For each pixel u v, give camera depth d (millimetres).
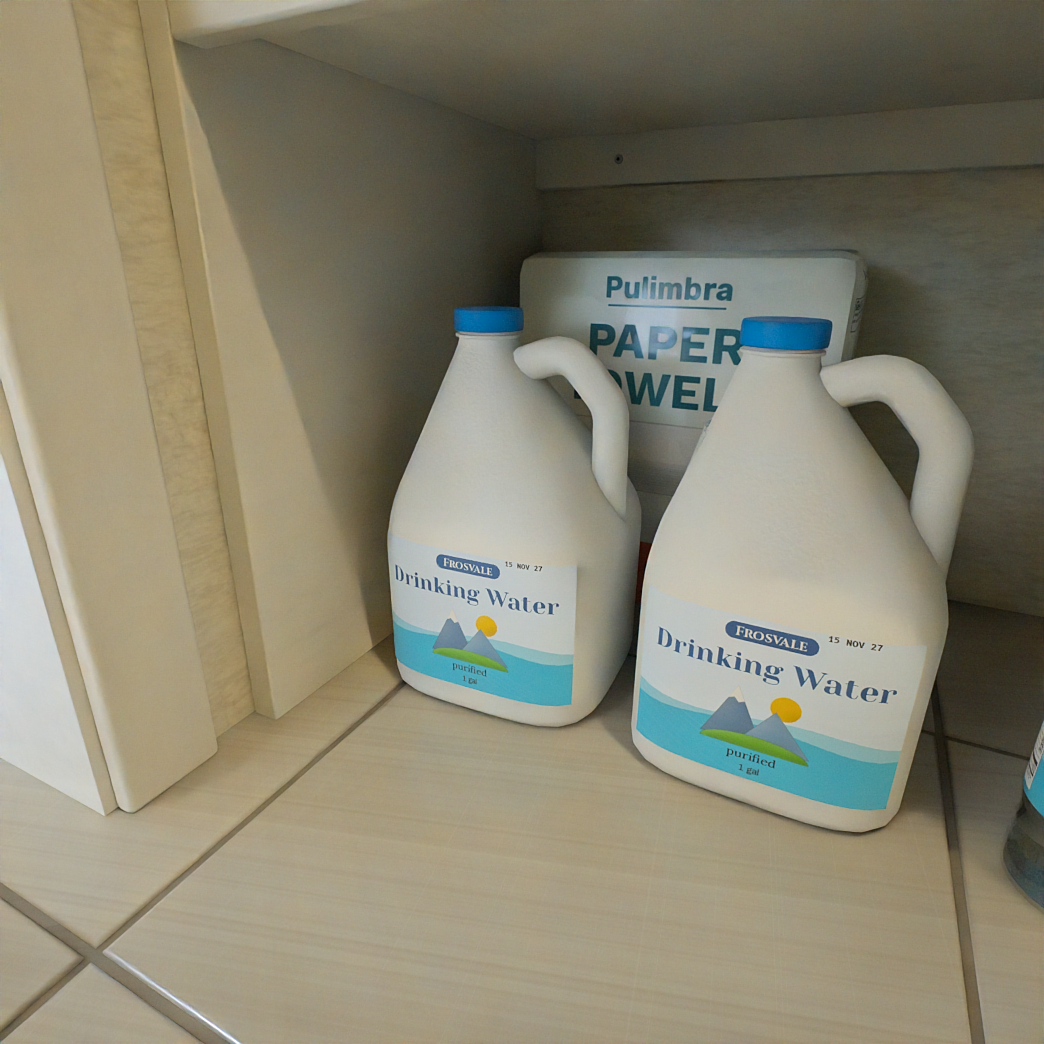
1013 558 559
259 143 346
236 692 424
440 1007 266
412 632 436
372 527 487
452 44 343
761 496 328
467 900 310
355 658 496
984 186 491
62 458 292
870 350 558
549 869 327
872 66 378
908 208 515
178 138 313
